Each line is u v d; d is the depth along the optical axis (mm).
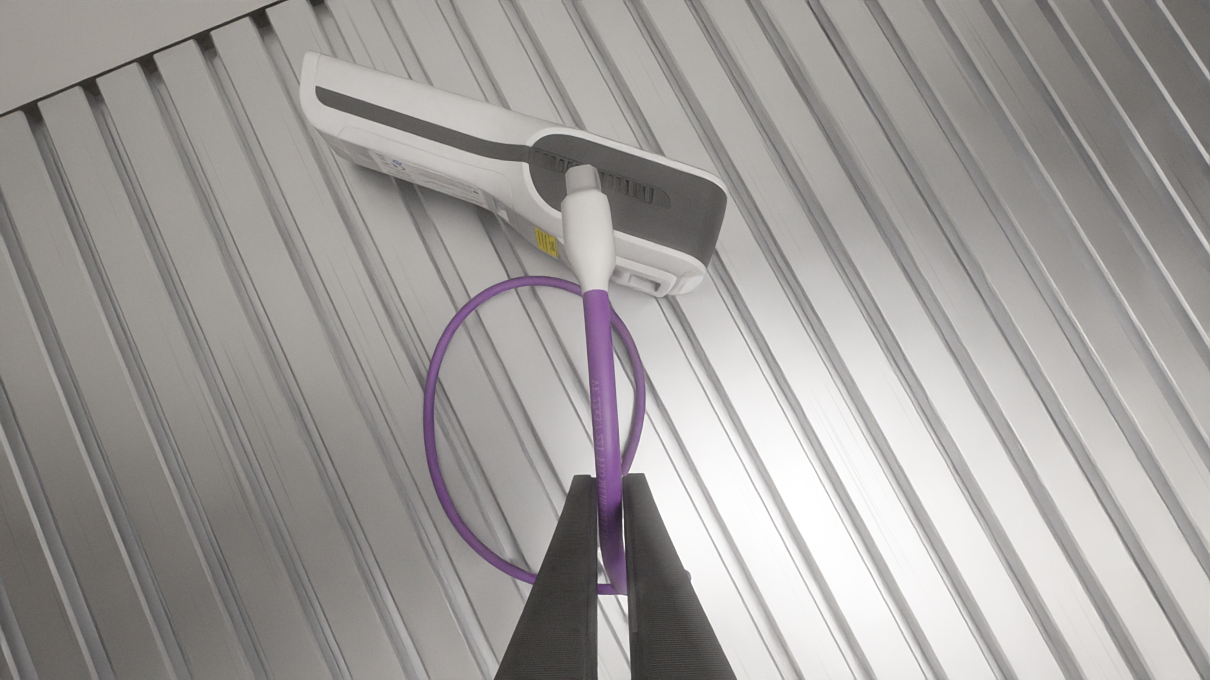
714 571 327
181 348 330
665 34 372
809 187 363
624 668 318
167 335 330
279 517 331
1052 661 329
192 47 355
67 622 307
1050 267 363
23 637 306
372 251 355
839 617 332
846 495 338
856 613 328
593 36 377
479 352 345
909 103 373
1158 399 354
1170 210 380
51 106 346
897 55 391
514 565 320
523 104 360
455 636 316
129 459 320
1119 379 355
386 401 331
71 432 321
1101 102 389
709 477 334
